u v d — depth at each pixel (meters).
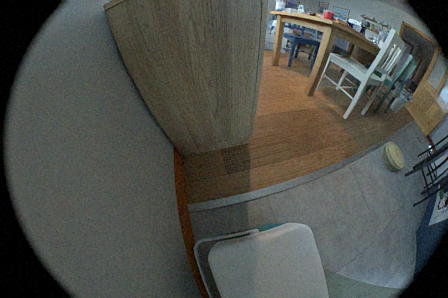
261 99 1.029
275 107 0.972
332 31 0.514
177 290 0.189
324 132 0.830
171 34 0.231
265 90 1.108
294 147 0.764
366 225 0.436
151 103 0.396
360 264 0.294
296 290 0.145
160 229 0.308
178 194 0.541
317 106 0.996
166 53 0.273
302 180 0.642
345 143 0.773
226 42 0.291
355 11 1.156
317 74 0.862
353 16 1.349
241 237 0.297
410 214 0.333
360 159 0.692
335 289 0.179
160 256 0.236
